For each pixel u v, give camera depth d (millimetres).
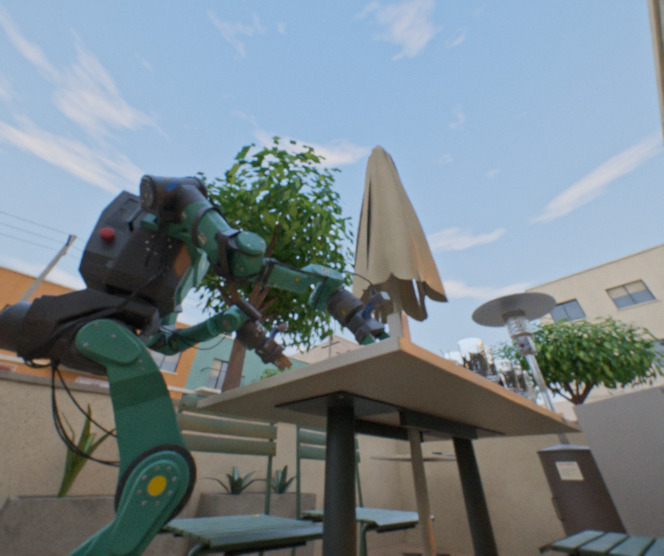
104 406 1933
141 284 750
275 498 2113
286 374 604
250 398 717
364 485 3143
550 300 2829
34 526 1327
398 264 1186
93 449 1655
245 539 710
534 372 2603
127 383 637
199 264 877
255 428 1288
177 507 568
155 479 553
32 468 1611
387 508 3229
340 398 671
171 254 804
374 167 1756
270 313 5144
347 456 680
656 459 1002
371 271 1166
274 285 755
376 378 552
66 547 1364
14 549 1265
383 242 1302
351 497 638
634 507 1052
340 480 649
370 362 477
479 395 646
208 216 736
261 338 946
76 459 1618
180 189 762
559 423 931
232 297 4453
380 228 1361
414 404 737
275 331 1018
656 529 984
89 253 735
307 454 1408
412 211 1539
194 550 673
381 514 1212
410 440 928
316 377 554
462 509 2976
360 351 483
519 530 2608
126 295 753
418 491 844
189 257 846
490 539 941
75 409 1830
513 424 965
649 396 1040
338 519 608
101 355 636
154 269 771
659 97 2822
